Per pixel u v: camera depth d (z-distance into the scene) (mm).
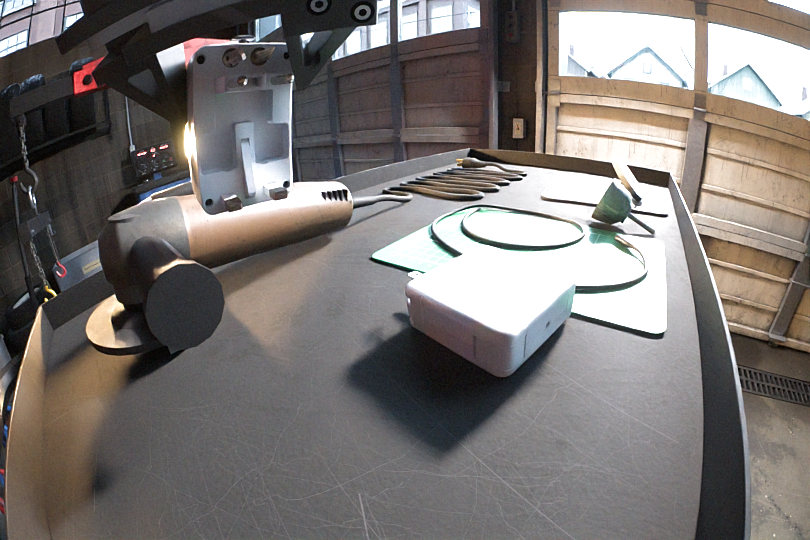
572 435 123
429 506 97
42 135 873
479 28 1488
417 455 117
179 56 87
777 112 927
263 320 197
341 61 2023
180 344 101
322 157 2585
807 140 883
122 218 132
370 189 539
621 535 81
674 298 216
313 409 135
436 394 147
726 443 87
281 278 251
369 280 247
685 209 334
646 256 277
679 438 113
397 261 271
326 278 250
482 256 206
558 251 286
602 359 164
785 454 748
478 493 102
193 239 176
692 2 913
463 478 108
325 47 96
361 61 1943
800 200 1030
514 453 117
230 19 61
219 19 59
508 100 1678
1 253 817
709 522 70
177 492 81
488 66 1573
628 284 228
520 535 86
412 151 2102
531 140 1716
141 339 138
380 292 231
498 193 489
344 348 175
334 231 351
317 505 93
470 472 110
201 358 157
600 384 148
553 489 102
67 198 1483
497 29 1452
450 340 167
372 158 2304
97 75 54
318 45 100
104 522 52
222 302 118
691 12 942
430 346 178
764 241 1202
